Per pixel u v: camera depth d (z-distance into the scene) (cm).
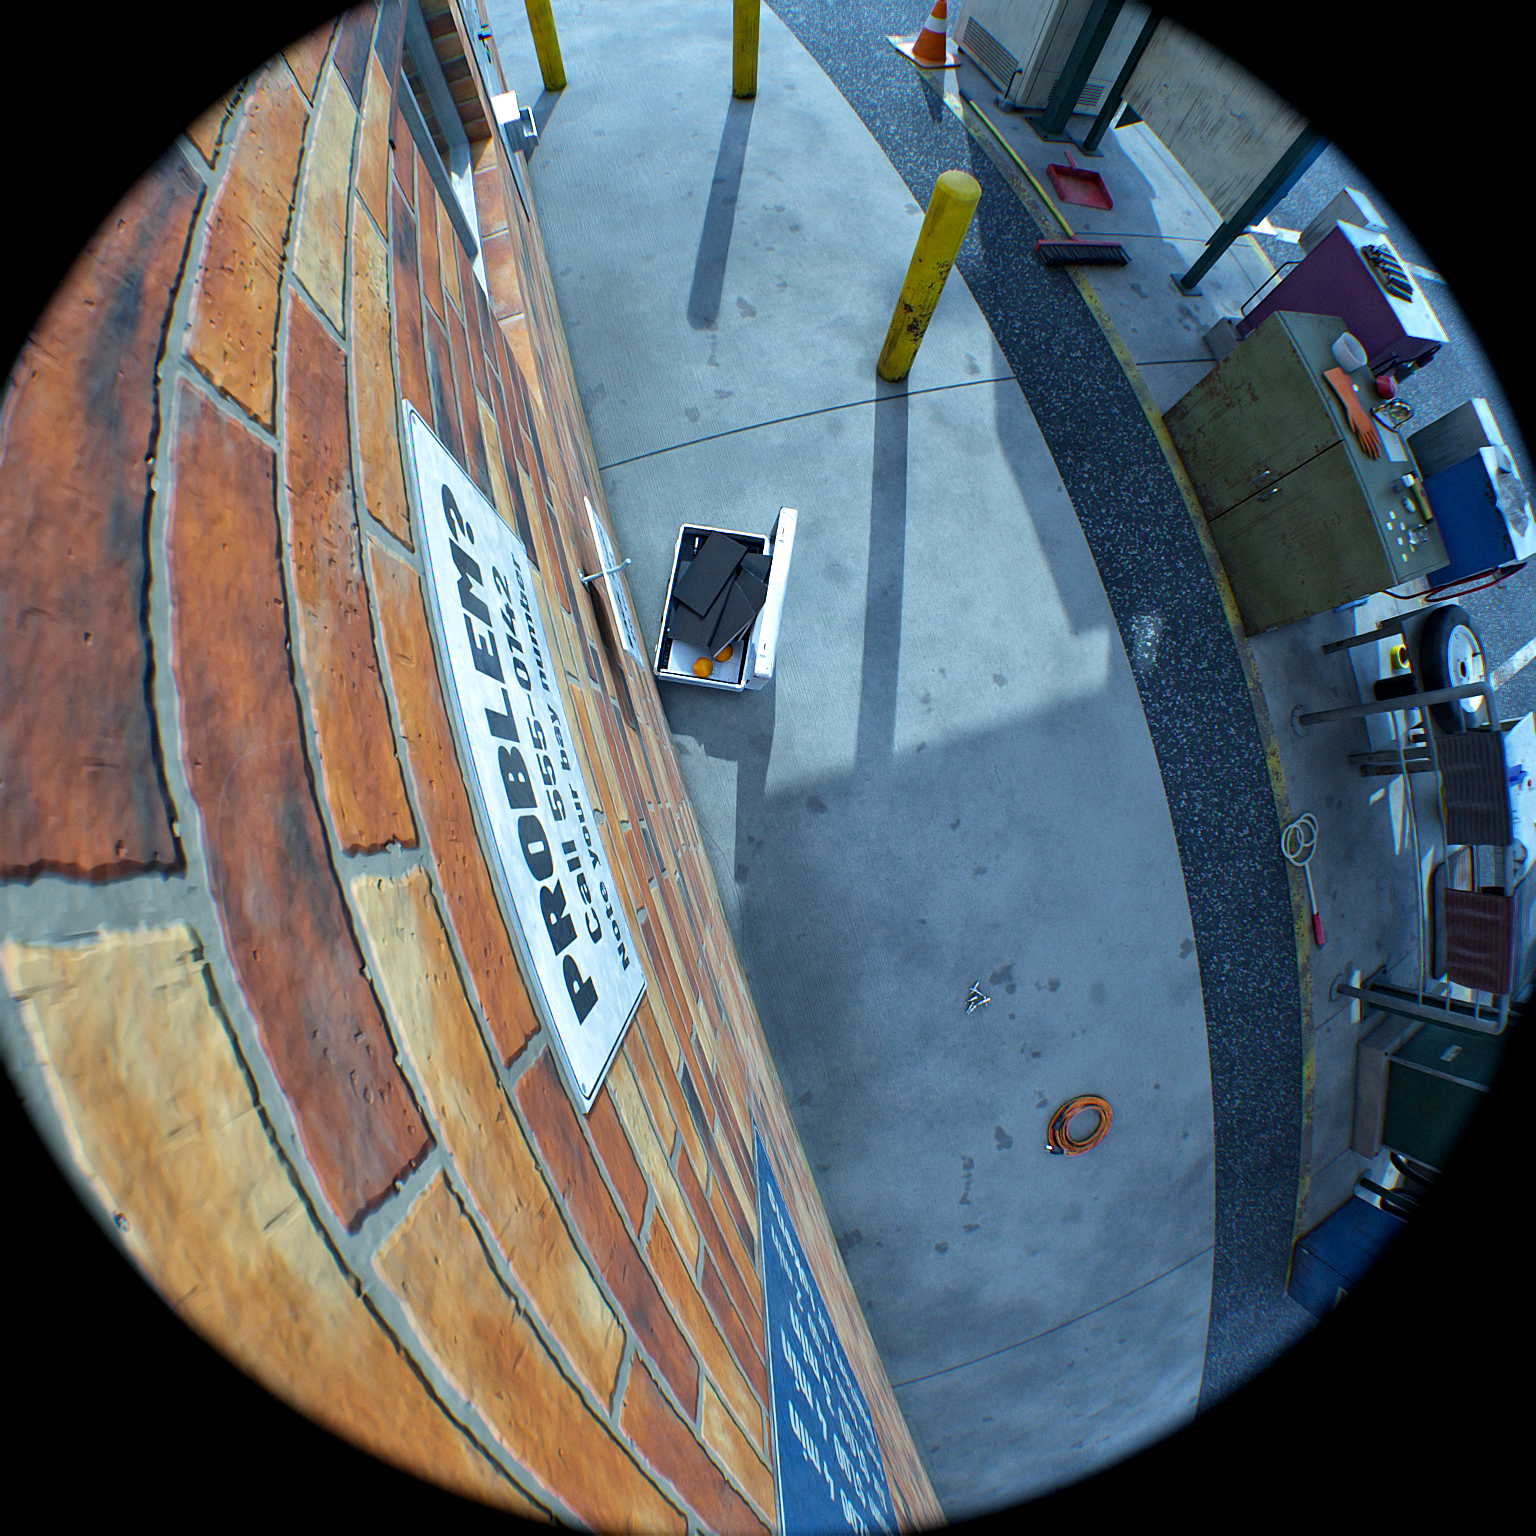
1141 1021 222.8
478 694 42.1
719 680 224.1
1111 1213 215.5
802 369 239.8
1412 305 139.0
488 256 120.2
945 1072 220.4
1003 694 231.4
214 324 17.5
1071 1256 213.6
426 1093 21.4
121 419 12.6
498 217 121.2
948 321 243.4
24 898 7.7
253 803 17.3
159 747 13.5
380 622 30.4
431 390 46.7
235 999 13.7
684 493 234.7
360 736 25.7
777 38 260.8
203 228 15.7
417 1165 18.6
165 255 13.6
